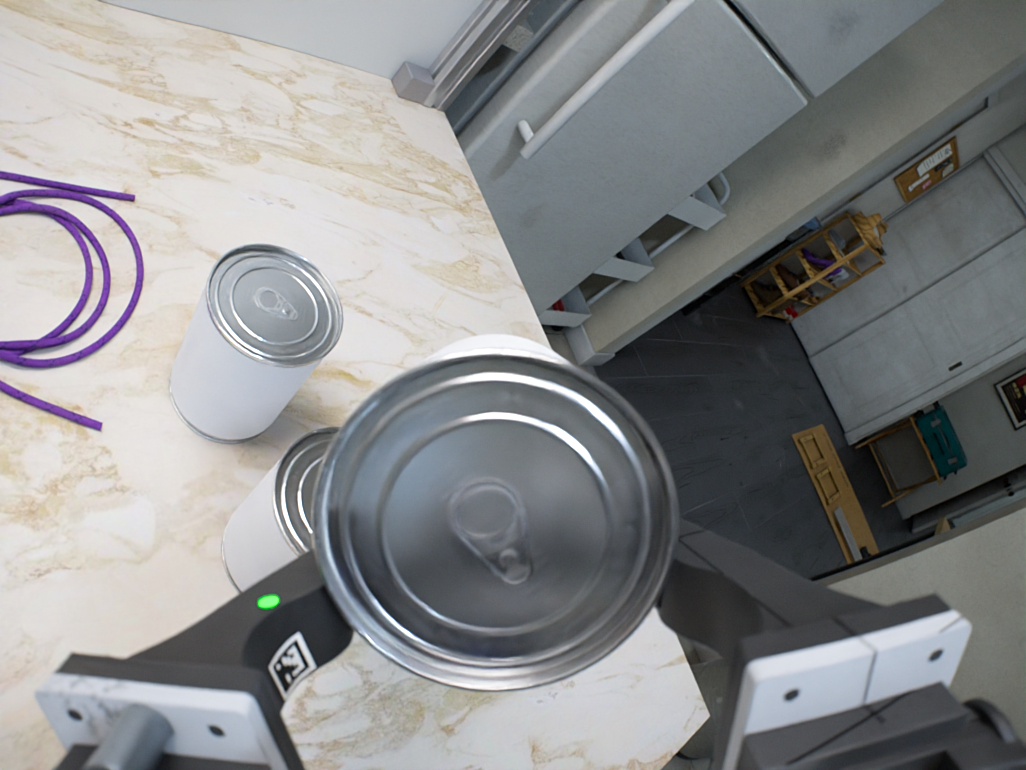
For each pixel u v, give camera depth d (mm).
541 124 881
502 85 847
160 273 372
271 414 342
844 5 795
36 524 249
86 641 240
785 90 987
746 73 910
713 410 2677
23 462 257
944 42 1192
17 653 216
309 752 290
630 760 438
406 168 632
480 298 607
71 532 261
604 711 449
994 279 3299
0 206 300
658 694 499
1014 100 2693
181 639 103
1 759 196
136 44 440
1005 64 1100
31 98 345
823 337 4253
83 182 353
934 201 3586
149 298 358
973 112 2689
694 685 537
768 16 786
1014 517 1139
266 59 558
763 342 3713
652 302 1881
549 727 407
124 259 355
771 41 847
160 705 73
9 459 252
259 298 297
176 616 281
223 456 348
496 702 391
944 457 3733
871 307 3979
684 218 1556
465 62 680
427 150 678
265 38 565
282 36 573
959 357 3502
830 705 80
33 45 363
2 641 214
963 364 3483
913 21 871
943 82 1208
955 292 3503
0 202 293
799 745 75
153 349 345
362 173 576
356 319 480
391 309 513
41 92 353
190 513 316
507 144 899
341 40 615
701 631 128
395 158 627
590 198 1133
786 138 1537
